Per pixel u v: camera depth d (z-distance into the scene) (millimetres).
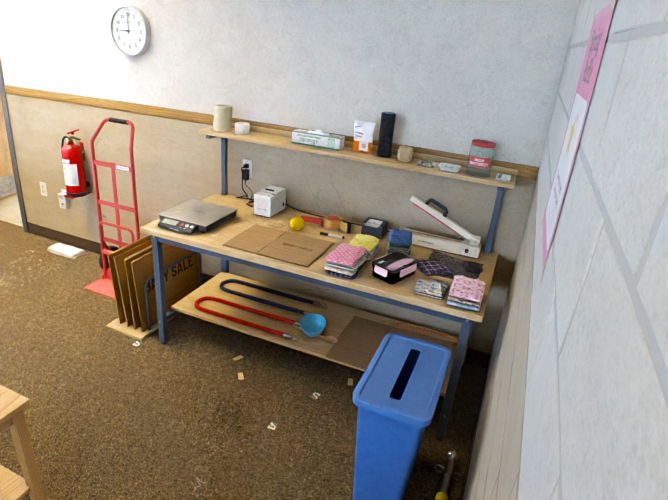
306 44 2691
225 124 2881
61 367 2655
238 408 2494
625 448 307
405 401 1754
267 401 2559
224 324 2835
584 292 567
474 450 2096
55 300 3265
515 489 705
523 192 2532
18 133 3829
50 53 3412
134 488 2006
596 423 386
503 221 2625
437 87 2510
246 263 2465
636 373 323
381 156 2600
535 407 721
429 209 2605
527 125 2410
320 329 2803
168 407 2456
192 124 3164
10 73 3634
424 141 2635
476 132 2516
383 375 1880
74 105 3496
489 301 2817
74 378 2584
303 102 2820
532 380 827
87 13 3169
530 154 2453
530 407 771
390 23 2485
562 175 1142
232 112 3020
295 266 2326
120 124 3393
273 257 2380
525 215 2569
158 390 2562
